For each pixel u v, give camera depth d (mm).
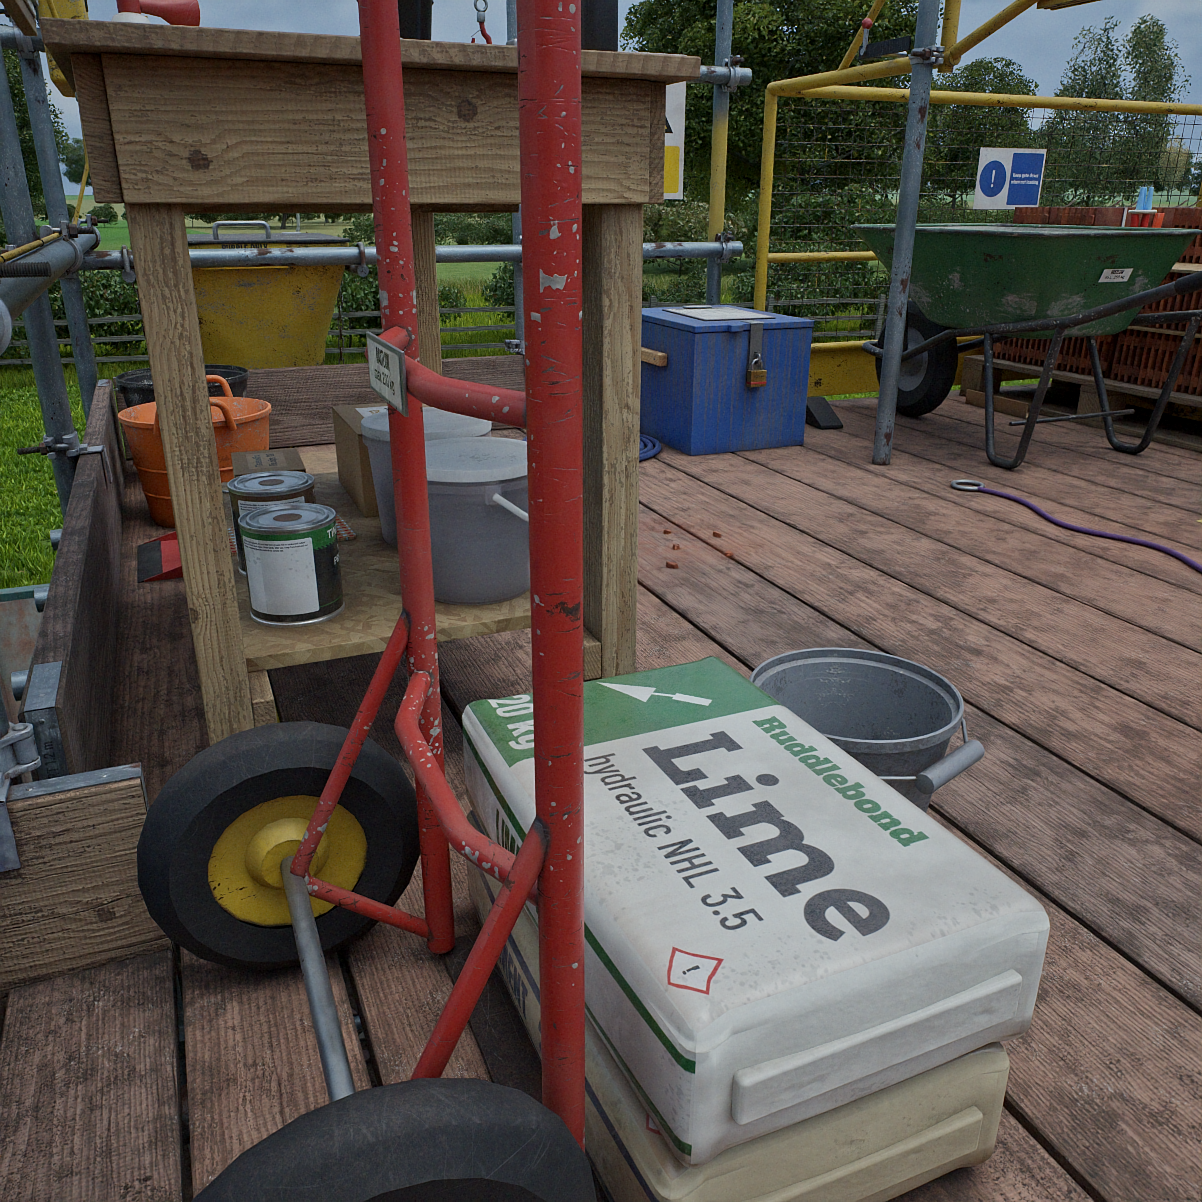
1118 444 2952
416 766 714
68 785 907
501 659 1606
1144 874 1097
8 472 12625
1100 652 1637
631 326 1050
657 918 652
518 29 416
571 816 547
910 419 3386
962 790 1253
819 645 1661
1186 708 1456
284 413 2941
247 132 847
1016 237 2539
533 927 830
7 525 10542
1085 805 1222
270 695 1041
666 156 3101
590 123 954
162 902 869
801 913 657
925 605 1824
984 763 1313
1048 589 1902
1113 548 2128
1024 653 1631
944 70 2469
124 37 769
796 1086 604
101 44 765
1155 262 2658
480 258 2996
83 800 904
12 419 15550
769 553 2094
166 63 809
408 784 940
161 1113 806
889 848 724
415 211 1293
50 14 1792
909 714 1156
